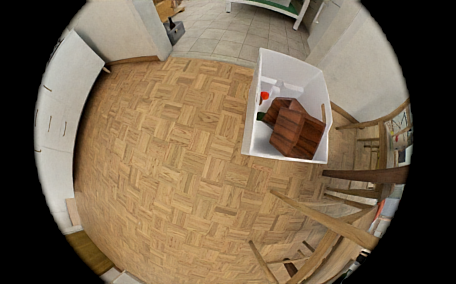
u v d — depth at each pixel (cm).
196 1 107.7
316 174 55.7
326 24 36.8
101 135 63.2
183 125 63.0
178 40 79.1
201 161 59.1
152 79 70.5
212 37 78.2
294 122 31.7
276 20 88.4
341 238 9.6
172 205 54.2
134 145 61.2
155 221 51.6
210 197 55.3
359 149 56.6
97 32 26.3
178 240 49.0
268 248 46.6
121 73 75.1
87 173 56.1
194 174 57.8
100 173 56.9
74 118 44.0
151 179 57.2
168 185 56.6
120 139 62.2
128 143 61.5
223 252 47.2
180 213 53.3
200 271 42.0
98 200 51.4
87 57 36.0
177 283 34.9
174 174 57.8
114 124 64.6
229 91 66.6
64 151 32.0
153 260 42.3
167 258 44.3
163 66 72.7
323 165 56.5
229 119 63.2
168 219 52.2
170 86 68.5
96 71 55.6
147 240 47.4
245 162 58.6
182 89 67.6
